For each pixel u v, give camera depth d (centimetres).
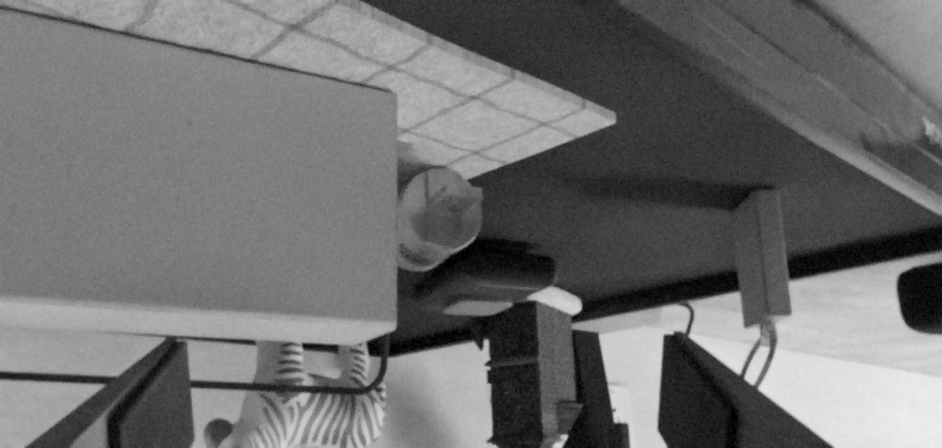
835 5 24.8
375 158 20.9
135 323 18.6
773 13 22.5
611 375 92.2
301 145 20.0
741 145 27.1
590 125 24.4
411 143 25.4
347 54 19.9
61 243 16.8
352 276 19.8
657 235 37.4
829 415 129.6
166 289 17.6
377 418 51.2
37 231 16.6
